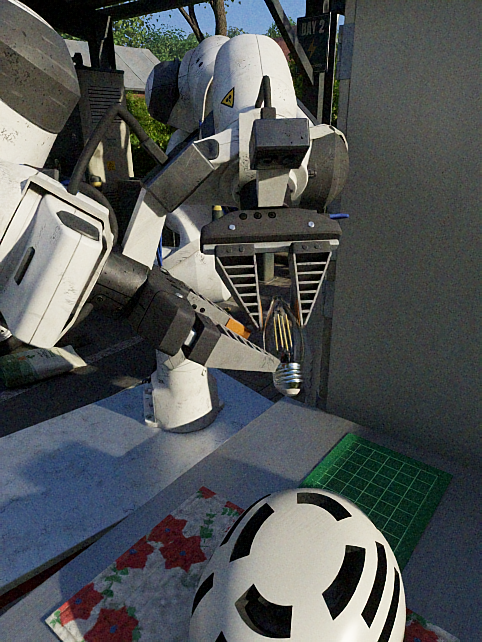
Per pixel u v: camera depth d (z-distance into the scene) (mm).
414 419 869
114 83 5072
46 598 554
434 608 538
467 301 745
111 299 305
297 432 841
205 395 1012
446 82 672
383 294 830
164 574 575
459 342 773
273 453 788
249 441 818
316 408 912
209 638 427
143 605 539
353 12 725
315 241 423
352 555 478
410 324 816
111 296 305
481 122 661
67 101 337
